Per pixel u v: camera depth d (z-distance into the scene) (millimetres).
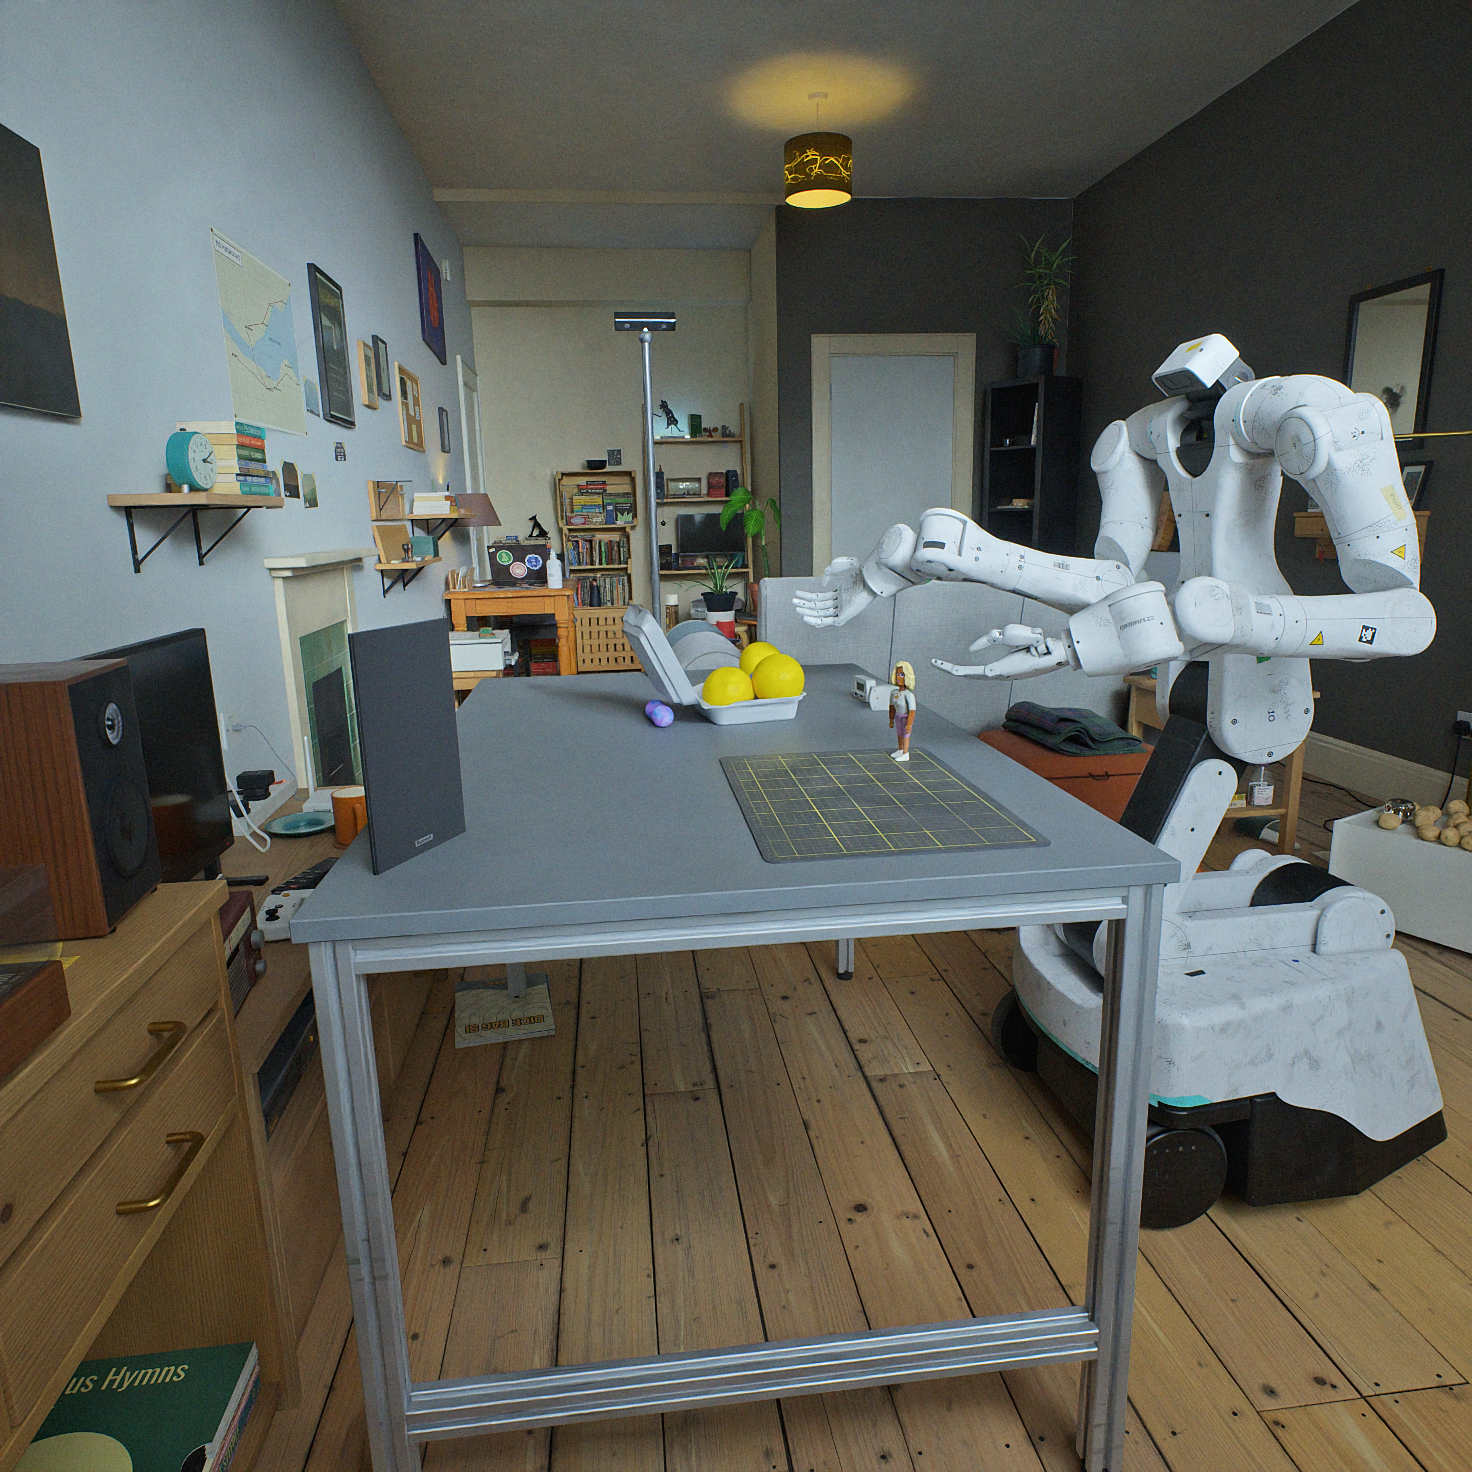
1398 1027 1600
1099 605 1239
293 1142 1334
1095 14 3697
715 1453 1207
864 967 2477
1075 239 5921
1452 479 3364
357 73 3832
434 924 901
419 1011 2121
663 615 7472
